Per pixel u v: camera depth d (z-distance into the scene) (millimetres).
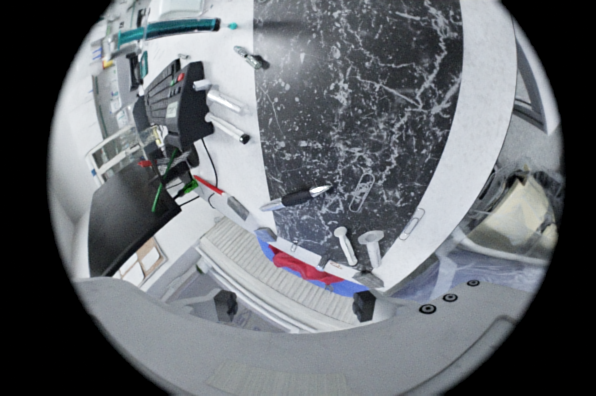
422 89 77
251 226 316
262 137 167
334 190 157
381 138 109
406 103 87
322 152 141
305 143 145
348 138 123
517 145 338
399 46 69
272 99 137
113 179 282
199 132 183
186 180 400
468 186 86
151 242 919
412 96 83
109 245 115
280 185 193
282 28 94
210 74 156
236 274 848
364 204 148
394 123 99
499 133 53
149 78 282
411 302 55
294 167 167
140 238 157
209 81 159
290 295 704
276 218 241
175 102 150
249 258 881
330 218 181
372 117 105
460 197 93
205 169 296
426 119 85
